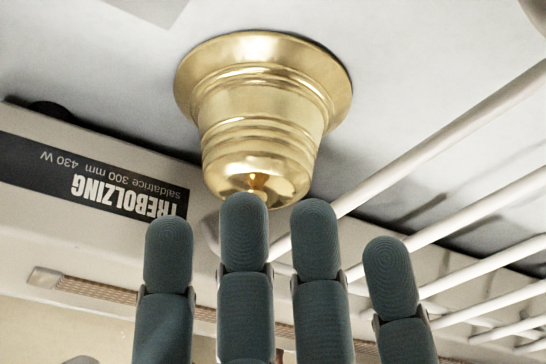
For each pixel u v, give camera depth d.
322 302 0.157
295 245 0.163
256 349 0.157
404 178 0.319
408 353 0.140
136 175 0.272
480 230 0.371
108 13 0.220
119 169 0.268
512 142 0.287
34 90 0.260
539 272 0.428
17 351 0.501
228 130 0.225
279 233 0.304
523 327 0.319
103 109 0.271
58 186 0.249
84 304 0.304
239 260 0.167
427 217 0.357
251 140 0.221
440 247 0.369
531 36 0.225
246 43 0.226
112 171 0.266
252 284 0.165
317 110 0.240
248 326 0.159
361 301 0.316
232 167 0.223
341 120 0.268
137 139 0.292
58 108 0.266
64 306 0.520
